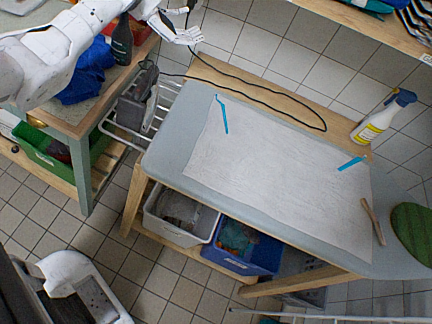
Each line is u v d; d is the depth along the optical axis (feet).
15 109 3.155
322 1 1.542
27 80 1.353
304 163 2.393
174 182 2.276
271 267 3.362
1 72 1.203
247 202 2.142
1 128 4.970
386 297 2.469
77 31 1.611
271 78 3.234
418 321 1.426
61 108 2.710
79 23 1.616
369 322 2.505
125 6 1.775
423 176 2.729
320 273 2.353
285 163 2.392
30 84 1.342
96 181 4.739
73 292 2.475
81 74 2.750
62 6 3.975
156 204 4.732
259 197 2.170
